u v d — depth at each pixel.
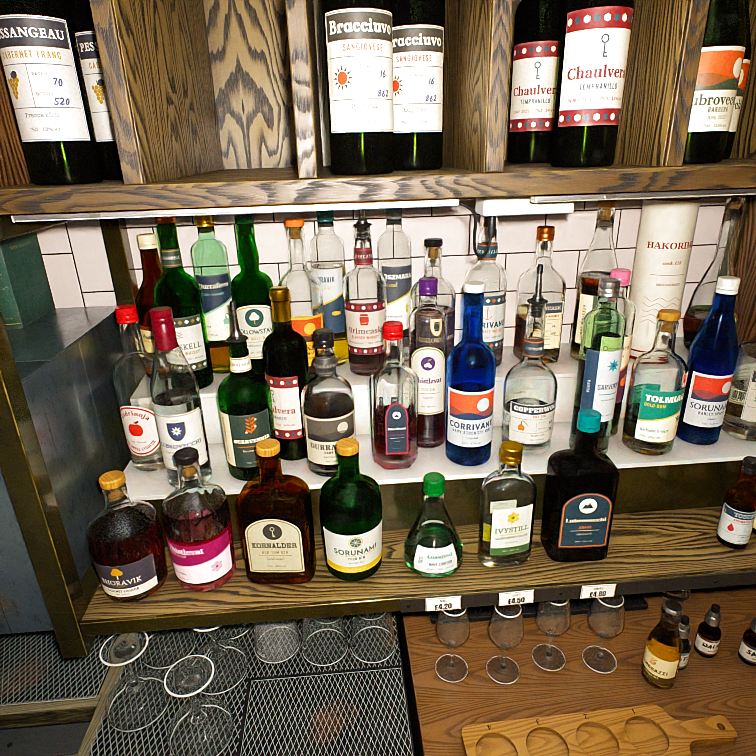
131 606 0.814
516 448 0.802
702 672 1.009
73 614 0.776
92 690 0.937
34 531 0.721
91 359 0.954
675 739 0.878
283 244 1.086
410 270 1.066
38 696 0.929
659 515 0.976
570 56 0.625
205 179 0.646
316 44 0.952
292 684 0.934
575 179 0.609
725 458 0.953
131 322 0.885
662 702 0.958
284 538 0.811
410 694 1.069
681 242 1.002
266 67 0.959
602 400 0.920
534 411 0.937
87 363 0.938
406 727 0.862
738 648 1.054
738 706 0.947
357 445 0.796
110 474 0.788
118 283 1.055
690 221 0.992
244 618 0.806
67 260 1.066
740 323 1.130
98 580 0.866
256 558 0.827
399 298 1.069
